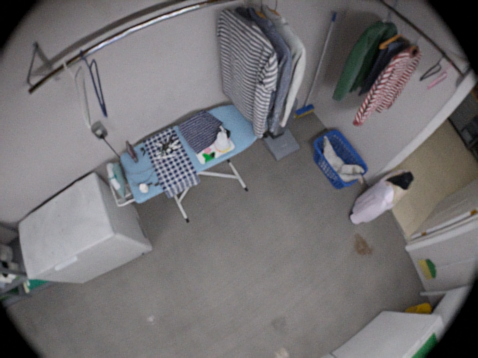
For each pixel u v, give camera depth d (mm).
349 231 2131
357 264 1996
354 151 2189
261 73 974
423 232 1826
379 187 1683
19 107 807
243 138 1521
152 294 1927
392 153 1798
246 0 1057
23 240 1259
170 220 2208
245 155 2466
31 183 1263
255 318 1843
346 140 2235
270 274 2003
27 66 680
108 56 961
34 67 715
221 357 1687
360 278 1938
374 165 2110
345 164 2278
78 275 1635
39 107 908
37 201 1439
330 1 1263
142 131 1592
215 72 1478
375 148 1994
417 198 2235
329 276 1970
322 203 2253
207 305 1897
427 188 2280
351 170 2221
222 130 1407
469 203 1271
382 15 1132
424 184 2303
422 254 1769
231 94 1483
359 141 2176
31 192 1323
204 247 2109
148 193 1383
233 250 2096
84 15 688
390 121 1659
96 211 1367
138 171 1441
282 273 2003
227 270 2025
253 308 1882
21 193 1251
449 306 1086
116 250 1591
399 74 1049
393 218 2156
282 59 913
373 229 2125
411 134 1491
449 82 923
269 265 2036
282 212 2227
